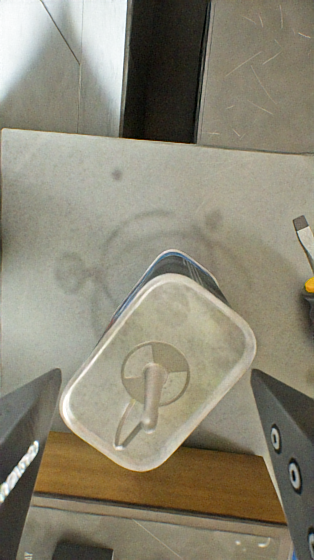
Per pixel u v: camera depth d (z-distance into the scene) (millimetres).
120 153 216
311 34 593
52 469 215
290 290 225
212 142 634
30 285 235
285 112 618
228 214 219
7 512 84
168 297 124
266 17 593
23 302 238
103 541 195
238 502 203
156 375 121
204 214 220
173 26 1004
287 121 620
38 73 296
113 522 192
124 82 671
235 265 224
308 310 227
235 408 243
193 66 1020
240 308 229
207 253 224
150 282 120
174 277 119
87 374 132
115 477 213
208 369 128
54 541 197
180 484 212
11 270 234
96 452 233
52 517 194
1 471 80
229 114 624
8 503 84
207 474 223
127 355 128
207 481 217
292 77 607
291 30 594
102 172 219
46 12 300
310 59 600
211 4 594
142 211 222
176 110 1045
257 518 193
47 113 323
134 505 191
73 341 241
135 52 748
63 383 247
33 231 228
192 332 126
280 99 614
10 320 241
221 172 214
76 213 224
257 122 623
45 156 219
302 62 602
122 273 230
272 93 613
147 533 192
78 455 229
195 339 127
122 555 196
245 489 213
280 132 624
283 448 97
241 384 239
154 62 1025
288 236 219
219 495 207
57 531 195
